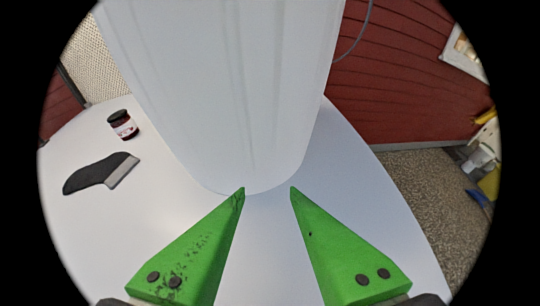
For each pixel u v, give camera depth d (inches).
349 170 9.71
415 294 4.03
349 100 37.08
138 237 6.30
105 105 23.15
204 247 2.03
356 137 12.38
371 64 28.92
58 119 26.34
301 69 3.84
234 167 6.14
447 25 17.97
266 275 5.55
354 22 22.04
